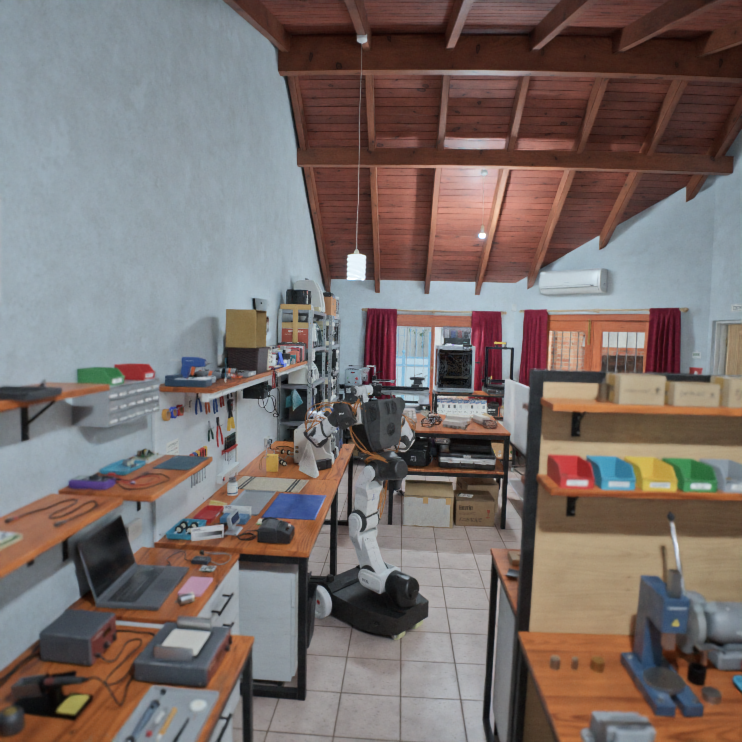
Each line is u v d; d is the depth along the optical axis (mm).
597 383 1699
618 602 1745
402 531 4793
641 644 1526
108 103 1993
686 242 5854
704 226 5707
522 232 6662
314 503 3145
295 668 2604
